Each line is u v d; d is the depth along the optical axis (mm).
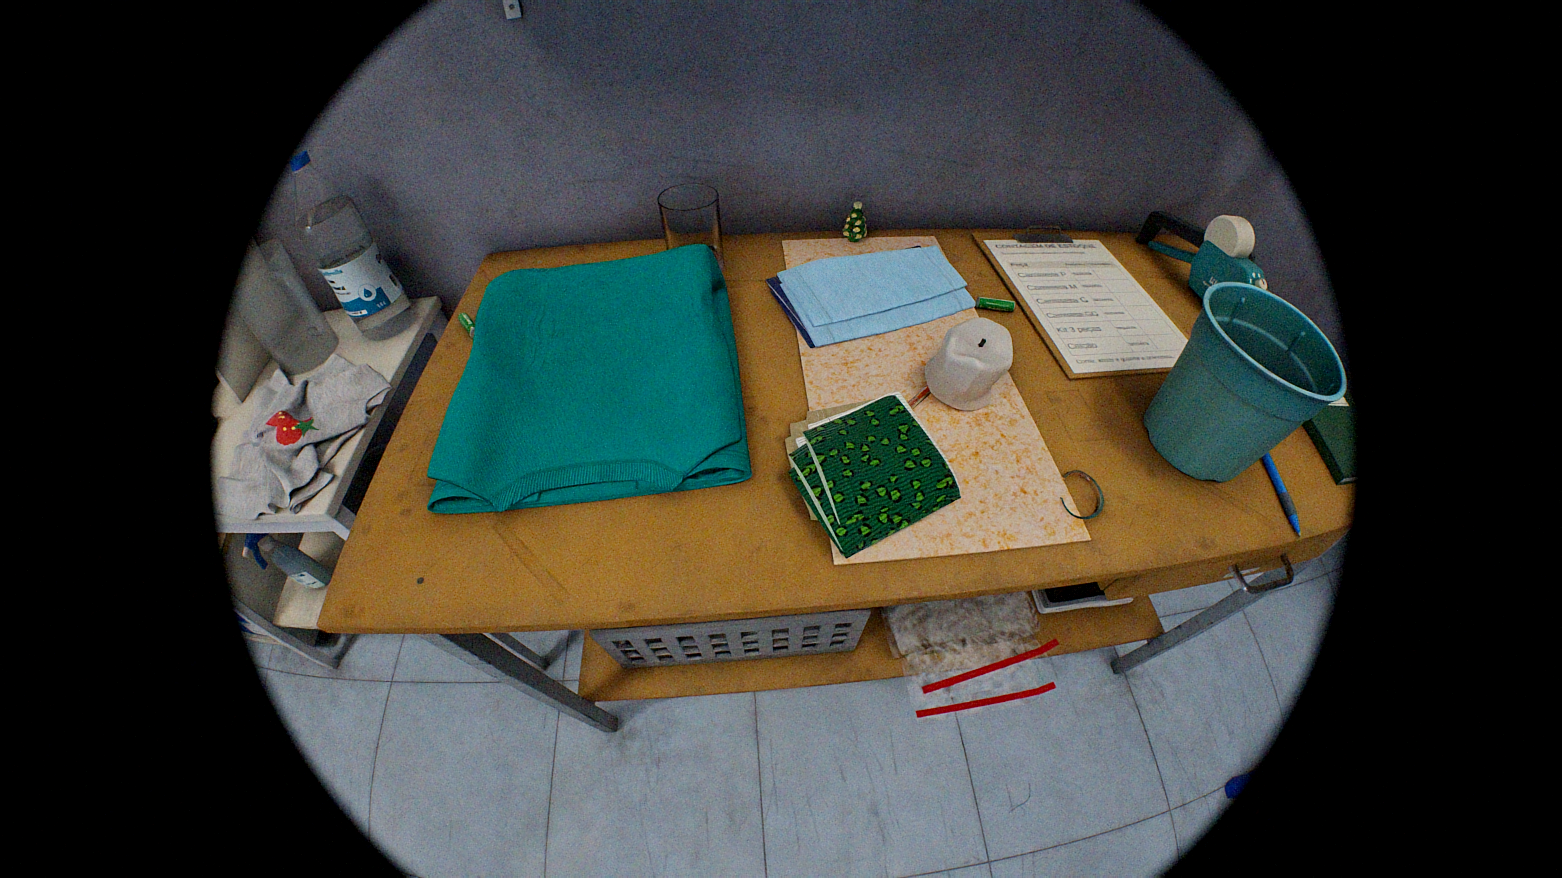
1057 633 994
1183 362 458
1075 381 573
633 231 758
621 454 488
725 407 496
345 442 600
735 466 466
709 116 637
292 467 556
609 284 613
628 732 1052
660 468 474
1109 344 608
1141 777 973
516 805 949
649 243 755
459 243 735
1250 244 593
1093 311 649
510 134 621
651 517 458
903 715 1079
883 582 420
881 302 634
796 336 618
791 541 444
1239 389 392
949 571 427
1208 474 472
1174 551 435
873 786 991
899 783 993
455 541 439
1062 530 448
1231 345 381
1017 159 711
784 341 612
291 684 1052
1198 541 441
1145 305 663
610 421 508
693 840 926
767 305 657
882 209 766
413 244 724
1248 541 439
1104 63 597
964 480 482
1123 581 541
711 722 1070
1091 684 1108
